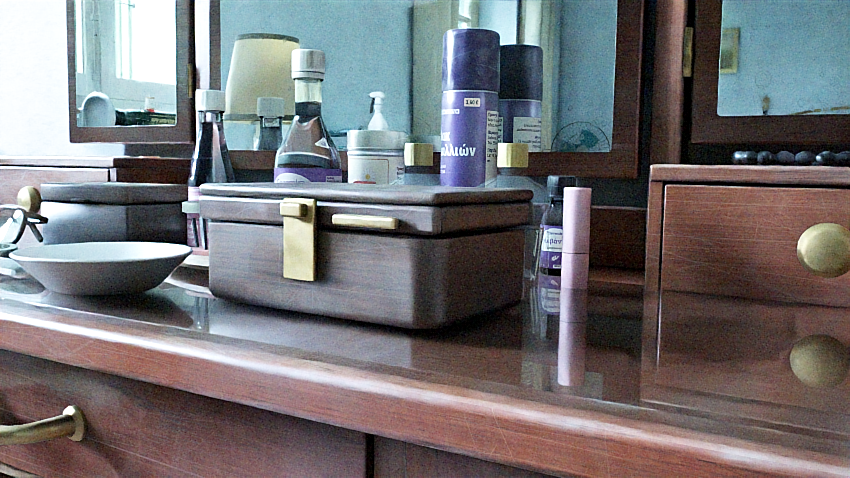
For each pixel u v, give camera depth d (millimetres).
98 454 456
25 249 511
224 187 461
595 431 272
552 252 644
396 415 314
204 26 938
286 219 429
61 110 1163
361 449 357
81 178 901
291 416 377
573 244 546
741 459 248
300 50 647
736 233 540
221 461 404
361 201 408
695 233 555
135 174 895
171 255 489
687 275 559
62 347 424
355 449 359
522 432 286
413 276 392
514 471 318
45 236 778
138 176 899
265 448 388
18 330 444
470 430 297
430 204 385
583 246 547
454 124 678
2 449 507
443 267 393
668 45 663
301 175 640
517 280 460
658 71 669
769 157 561
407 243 392
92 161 888
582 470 275
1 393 503
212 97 845
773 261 530
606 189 747
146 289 498
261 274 449
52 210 771
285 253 431
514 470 318
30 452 491
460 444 300
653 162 677
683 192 557
